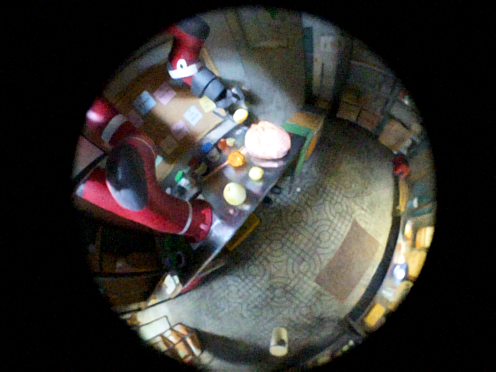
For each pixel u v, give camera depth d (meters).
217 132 0.519
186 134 0.378
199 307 0.722
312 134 0.701
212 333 0.488
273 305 0.632
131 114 0.140
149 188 0.143
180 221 0.246
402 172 0.581
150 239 0.426
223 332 0.501
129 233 0.277
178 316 0.630
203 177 0.496
